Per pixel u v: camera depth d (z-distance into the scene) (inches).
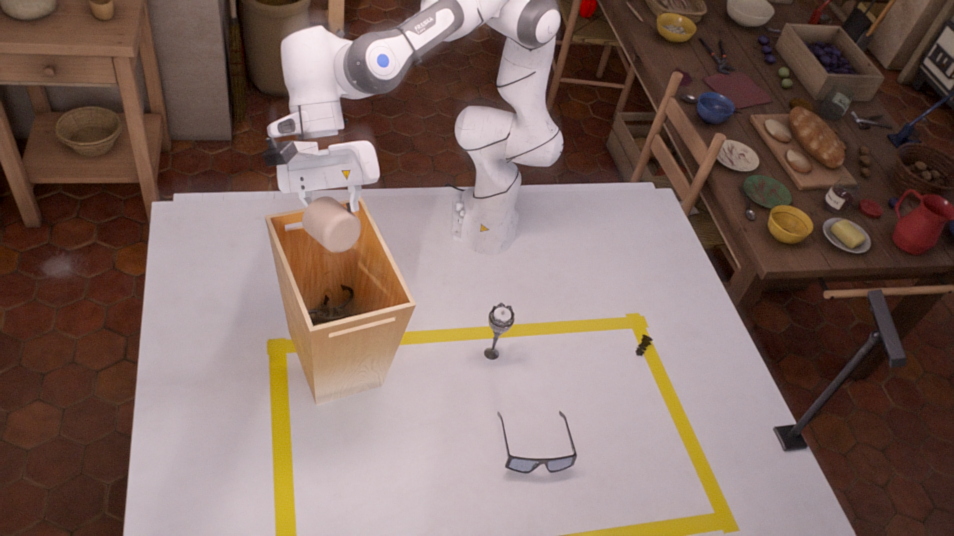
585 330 75.77
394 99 150.73
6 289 107.74
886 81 186.22
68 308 107.30
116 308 108.54
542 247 82.50
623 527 62.61
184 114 130.01
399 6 174.18
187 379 65.28
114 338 105.26
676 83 104.01
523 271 79.73
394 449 64.00
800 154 104.47
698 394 72.76
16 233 114.50
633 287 80.70
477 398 68.59
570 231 84.84
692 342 76.94
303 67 52.31
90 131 118.64
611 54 174.51
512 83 67.43
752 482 67.33
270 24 133.41
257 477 60.53
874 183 105.31
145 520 56.99
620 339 75.73
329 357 59.17
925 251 95.92
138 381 64.43
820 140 104.02
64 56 96.81
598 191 90.11
